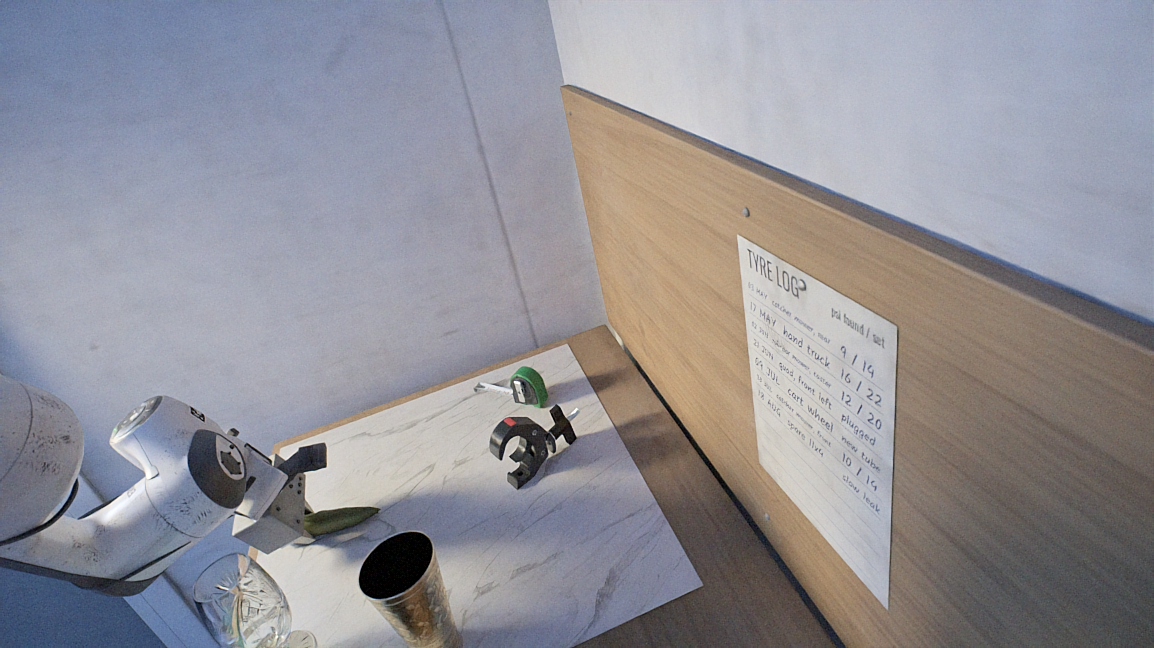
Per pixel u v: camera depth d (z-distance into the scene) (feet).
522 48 3.528
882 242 1.286
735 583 2.408
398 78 3.380
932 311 1.208
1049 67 0.919
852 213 1.375
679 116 2.247
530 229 3.997
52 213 3.110
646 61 2.381
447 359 4.185
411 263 3.828
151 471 2.214
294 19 3.113
